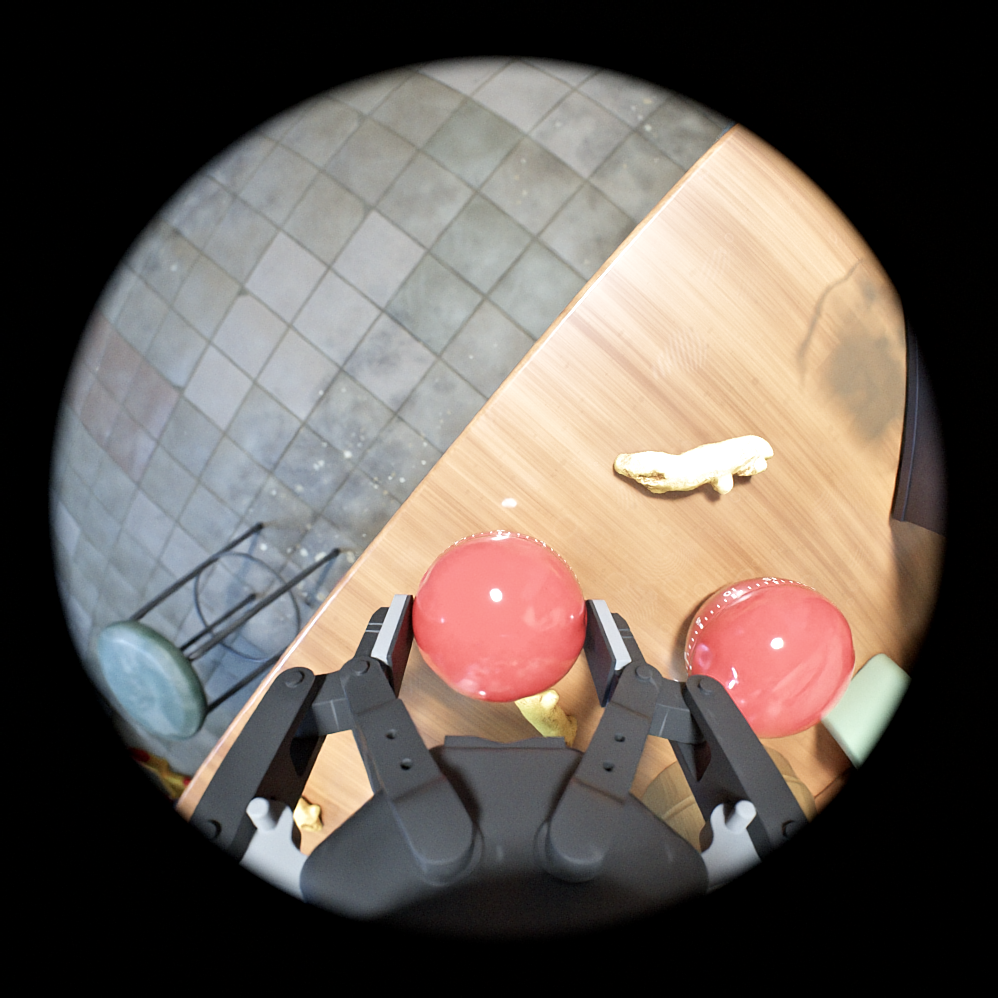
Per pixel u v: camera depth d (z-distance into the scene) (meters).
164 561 1.275
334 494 1.163
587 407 0.164
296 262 1.009
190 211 0.984
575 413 0.165
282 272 1.017
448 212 0.953
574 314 0.156
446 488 0.177
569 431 0.167
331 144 0.922
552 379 0.162
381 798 0.079
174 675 0.642
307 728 0.108
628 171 0.894
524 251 0.966
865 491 0.162
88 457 1.208
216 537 1.231
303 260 1.006
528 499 0.175
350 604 0.195
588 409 0.164
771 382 0.155
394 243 0.981
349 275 1.009
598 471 0.170
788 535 0.170
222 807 0.070
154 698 0.655
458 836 0.065
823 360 0.151
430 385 1.063
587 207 0.926
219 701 0.805
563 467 0.171
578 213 0.931
